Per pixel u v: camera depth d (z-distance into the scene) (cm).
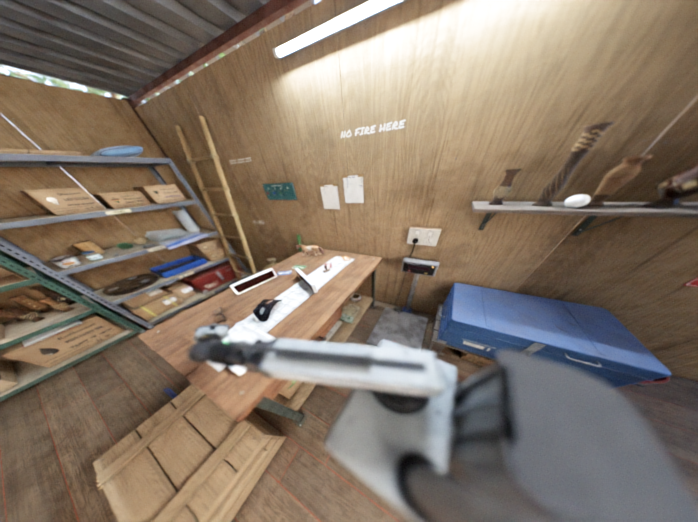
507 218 92.6
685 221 68.8
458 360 128.2
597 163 68.3
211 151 138.6
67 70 115.7
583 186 73.9
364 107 86.8
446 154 85.6
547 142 70.1
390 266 151.0
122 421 106.6
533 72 61.1
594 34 52.6
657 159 62.2
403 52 70.1
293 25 78.1
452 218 104.0
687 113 54.7
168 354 70.4
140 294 159.7
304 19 75.5
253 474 76.2
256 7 79.7
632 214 59.2
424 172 94.4
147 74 121.9
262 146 125.3
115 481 65.3
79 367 141.4
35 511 78.2
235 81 103.8
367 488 78.5
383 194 111.8
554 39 55.7
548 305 102.4
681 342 97.1
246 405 52.7
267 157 129.7
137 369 136.8
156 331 82.0
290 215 160.8
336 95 88.2
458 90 70.7
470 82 68.2
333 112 93.6
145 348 154.3
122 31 89.7
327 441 37.4
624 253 82.5
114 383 127.9
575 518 18.0
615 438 22.9
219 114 122.6
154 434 76.1
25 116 117.8
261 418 101.3
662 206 59.8
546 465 21.2
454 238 111.5
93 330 146.8
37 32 89.2
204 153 154.1
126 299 153.0
